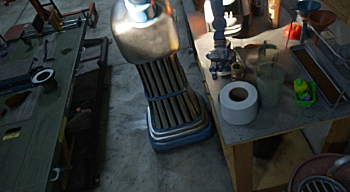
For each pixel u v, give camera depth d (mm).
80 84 2865
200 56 1397
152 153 2105
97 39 3157
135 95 2598
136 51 1396
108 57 3123
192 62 2794
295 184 959
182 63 2812
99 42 3351
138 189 1915
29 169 1521
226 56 1094
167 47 1424
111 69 2953
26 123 1787
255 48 1364
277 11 1362
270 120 1046
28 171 1512
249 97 1006
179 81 1687
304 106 1062
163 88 1687
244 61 1311
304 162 994
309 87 1069
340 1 761
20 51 2466
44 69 2000
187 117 1913
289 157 1654
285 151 1686
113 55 3134
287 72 1209
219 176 1877
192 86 2547
